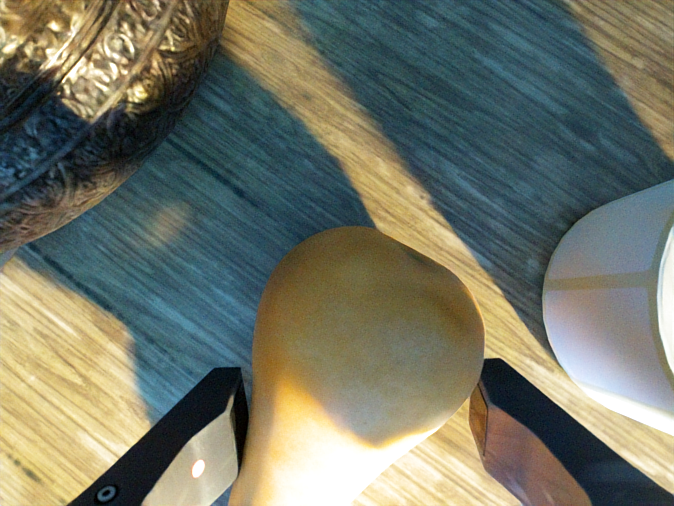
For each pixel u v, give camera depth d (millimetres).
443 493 165
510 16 184
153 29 124
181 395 170
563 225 175
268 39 184
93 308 173
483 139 179
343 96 181
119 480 104
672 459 165
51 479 167
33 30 103
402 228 175
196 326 172
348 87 182
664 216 112
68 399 170
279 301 116
